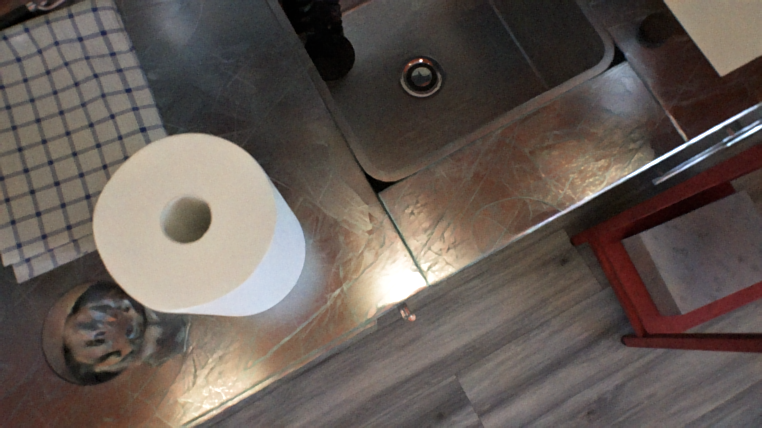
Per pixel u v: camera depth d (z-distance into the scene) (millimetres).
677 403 1488
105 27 736
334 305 667
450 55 943
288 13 883
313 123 719
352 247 682
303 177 703
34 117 718
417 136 911
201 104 726
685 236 1334
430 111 921
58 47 725
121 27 744
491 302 1551
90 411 643
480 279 1565
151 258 480
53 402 646
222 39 746
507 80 931
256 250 480
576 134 711
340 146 711
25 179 699
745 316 1536
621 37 740
